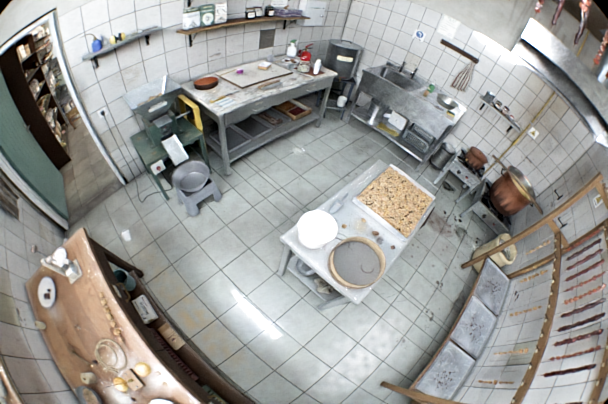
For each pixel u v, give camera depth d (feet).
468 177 7.268
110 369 1.846
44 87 4.888
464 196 7.846
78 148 7.174
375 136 9.662
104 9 1.978
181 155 5.737
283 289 5.740
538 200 6.178
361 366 4.791
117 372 1.872
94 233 5.484
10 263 1.720
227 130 7.634
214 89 5.537
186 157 5.826
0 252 1.489
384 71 8.255
